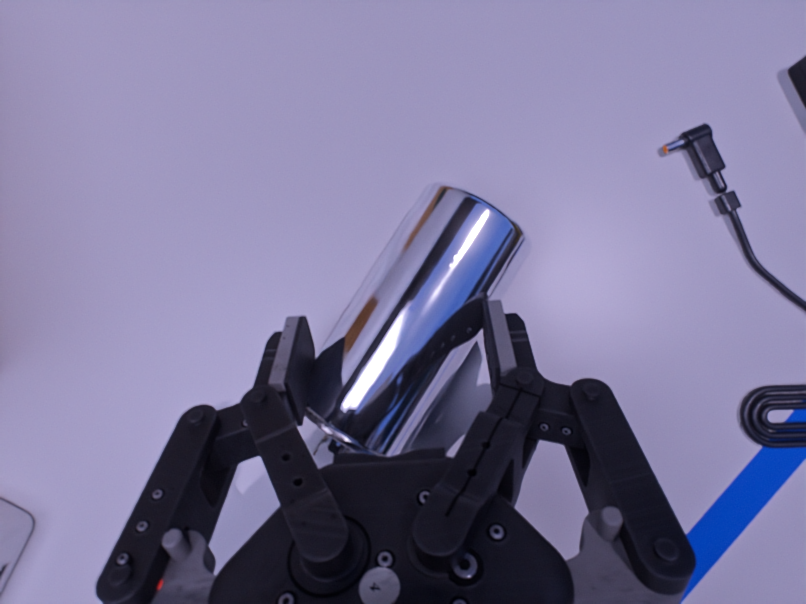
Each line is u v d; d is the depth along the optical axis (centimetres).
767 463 23.2
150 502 14.4
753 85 24.4
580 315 24.0
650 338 23.8
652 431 23.5
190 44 25.8
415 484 14.0
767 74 24.4
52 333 25.0
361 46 25.4
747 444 23.3
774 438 22.9
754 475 23.2
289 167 25.1
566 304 24.1
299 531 12.4
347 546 12.2
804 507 23.0
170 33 25.9
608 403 15.3
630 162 24.4
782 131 24.2
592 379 16.1
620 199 24.3
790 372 23.4
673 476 23.3
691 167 24.3
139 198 25.3
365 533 13.1
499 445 14.0
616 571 12.4
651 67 24.7
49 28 26.2
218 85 25.6
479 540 12.7
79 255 25.3
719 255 23.9
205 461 15.8
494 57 25.1
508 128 24.8
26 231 25.5
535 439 16.9
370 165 25.0
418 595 11.8
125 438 24.5
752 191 24.1
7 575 23.9
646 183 24.3
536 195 24.5
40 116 25.9
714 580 22.9
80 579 24.1
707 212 24.1
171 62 25.8
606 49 24.9
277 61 25.5
